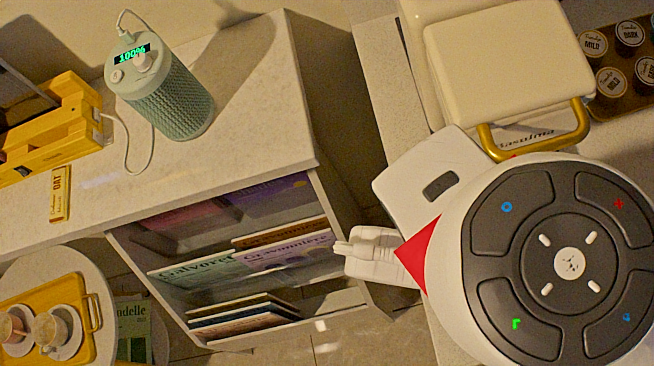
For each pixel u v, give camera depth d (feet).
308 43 2.949
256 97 2.508
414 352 5.075
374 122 3.889
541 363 0.543
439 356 2.220
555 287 0.552
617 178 0.572
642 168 2.239
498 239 0.582
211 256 3.807
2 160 2.604
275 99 2.480
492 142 1.505
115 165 2.589
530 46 1.533
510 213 0.588
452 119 1.543
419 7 1.669
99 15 2.404
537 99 1.483
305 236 3.689
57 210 2.549
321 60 3.112
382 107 2.635
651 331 0.524
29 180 2.710
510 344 0.556
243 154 2.431
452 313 0.630
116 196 2.531
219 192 2.473
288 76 2.502
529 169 0.607
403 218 1.068
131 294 5.554
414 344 5.099
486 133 1.514
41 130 2.551
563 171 0.587
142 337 5.054
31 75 2.647
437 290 0.678
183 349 5.626
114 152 2.615
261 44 2.597
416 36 1.745
